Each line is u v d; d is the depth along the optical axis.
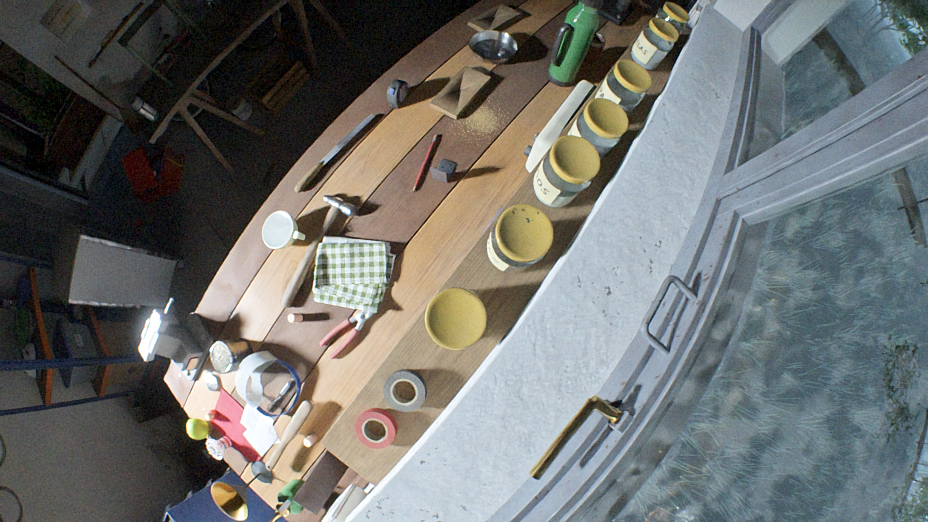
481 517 0.288
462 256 0.691
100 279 0.894
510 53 0.779
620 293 0.332
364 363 0.651
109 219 1.660
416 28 1.872
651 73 0.511
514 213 0.342
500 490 0.294
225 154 1.715
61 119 1.411
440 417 0.318
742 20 0.415
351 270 0.669
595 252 0.340
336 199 0.690
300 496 0.504
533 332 0.326
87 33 0.768
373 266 0.670
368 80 1.784
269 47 1.893
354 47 1.848
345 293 0.666
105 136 1.854
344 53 1.839
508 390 0.316
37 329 0.539
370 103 0.763
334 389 0.640
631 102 0.429
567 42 0.609
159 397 1.308
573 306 0.330
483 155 0.732
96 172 1.767
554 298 0.332
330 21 1.496
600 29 0.826
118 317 1.361
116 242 0.985
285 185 0.724
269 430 0.613
